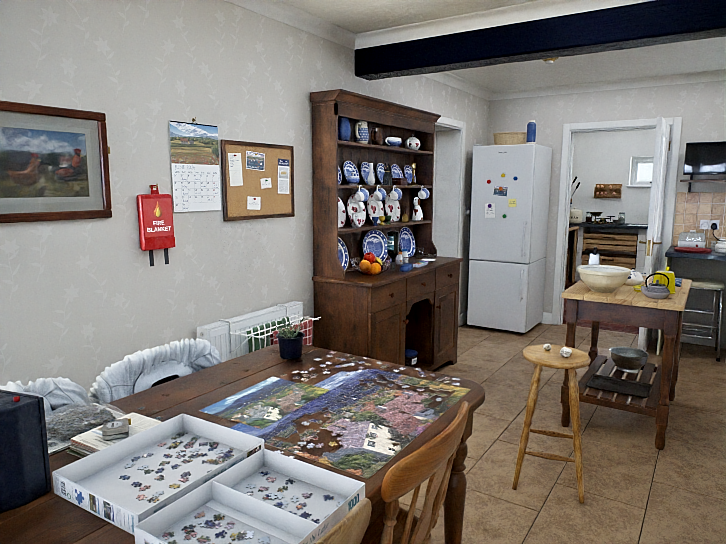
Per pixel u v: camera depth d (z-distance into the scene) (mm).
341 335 3391
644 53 4041
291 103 3175
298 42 3180
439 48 3323
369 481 1277
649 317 2954
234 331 2811
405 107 3807
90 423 1544
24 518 1131
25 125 1965
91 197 2195
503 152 5122
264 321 2992
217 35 2676
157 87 2420
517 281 5202
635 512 2423
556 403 3638
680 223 4960
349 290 3313
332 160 3264
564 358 2523
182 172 2560
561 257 5578
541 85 5333
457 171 5330
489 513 2413
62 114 2060
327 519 1057
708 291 4911
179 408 1692
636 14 2723
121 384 1853
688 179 4890
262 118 2986
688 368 4346
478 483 2656
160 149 2460
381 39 3519
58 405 1652
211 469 1324
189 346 2103
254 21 2875
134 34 2305
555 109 5446
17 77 1940
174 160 2517
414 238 4524
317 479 1250
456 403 1737
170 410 1677
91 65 2161
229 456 1382
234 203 2852
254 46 2890
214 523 1106
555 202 5558
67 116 2078
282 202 3167
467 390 1843
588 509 2444
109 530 1093
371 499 1233
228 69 2754
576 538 2243
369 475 1300
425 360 4107
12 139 1932
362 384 1901
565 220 5526
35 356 2076
